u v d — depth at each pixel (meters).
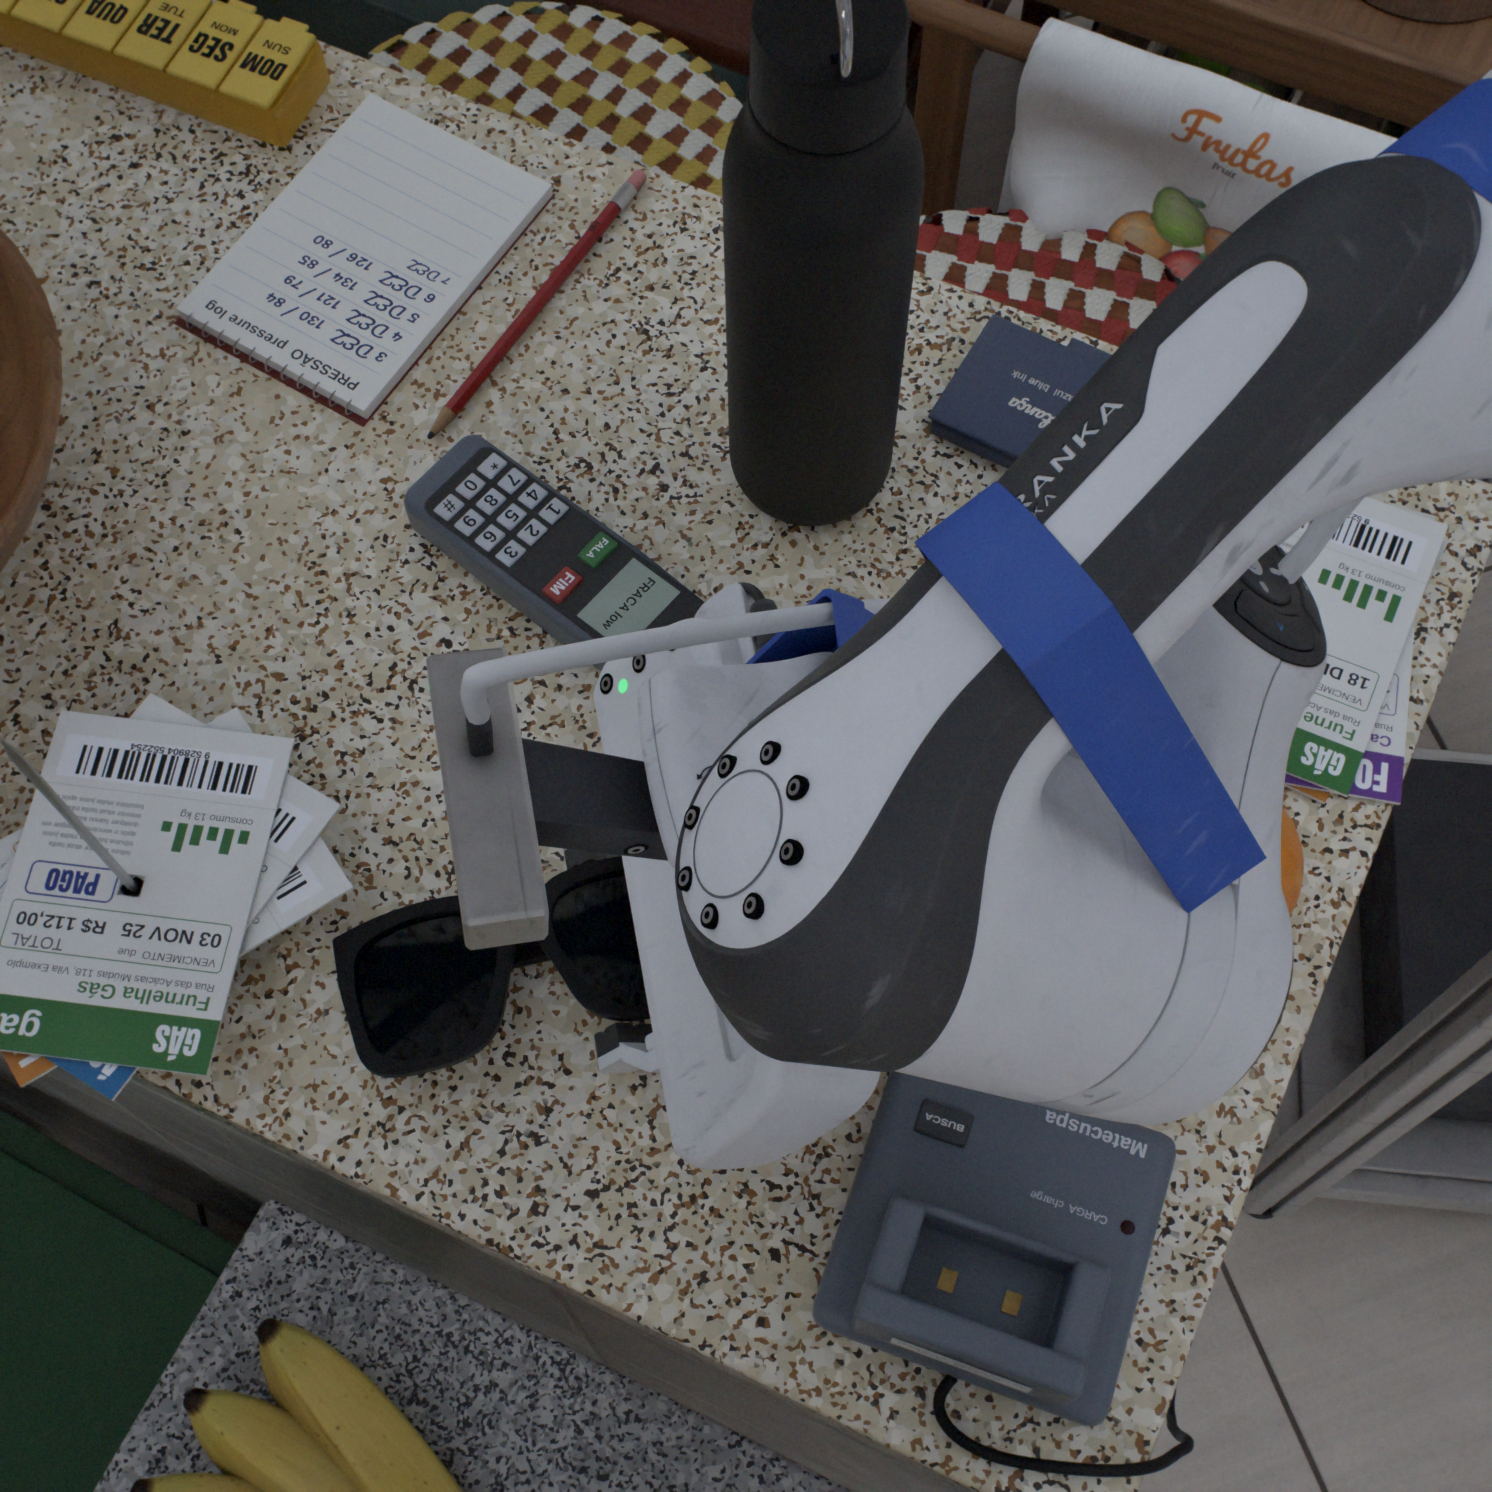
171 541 0.825
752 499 0.817
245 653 0.803
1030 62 1.166
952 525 0.458
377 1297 0.822
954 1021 0.460
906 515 0.830
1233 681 0.505
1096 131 1.205
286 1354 0.758
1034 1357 0.637
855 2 0.605
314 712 0.792
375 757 0.783
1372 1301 1.659
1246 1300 1.659
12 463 0.786
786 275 0.667
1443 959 1.522
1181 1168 0.714
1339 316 0.405
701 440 0.846
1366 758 0.777
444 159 0.901
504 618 0.810
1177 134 1.161
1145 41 1.926
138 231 0.892
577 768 0.585
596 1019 0.738
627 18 1.489
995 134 2.186
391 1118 0.722
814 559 0.821
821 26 0.601
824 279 0.665
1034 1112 0.703
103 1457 1.171
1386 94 1.191
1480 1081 1.482
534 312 0.867
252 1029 0.736
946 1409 0.679
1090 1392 0.663
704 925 0.462
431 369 0.861
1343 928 0.754
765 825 0.453
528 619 0.809
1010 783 0.440
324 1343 0.769
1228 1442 1.612
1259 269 0.427
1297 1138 1.510
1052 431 0.454
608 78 1.311
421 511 0.803
